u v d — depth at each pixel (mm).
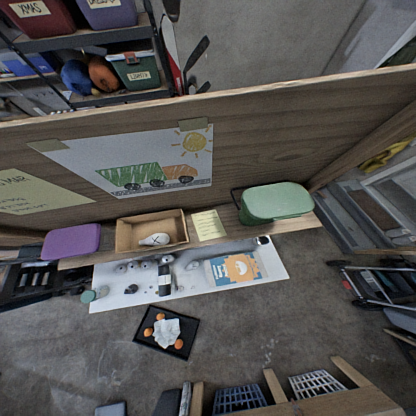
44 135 168
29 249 536
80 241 392
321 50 1545
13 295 1188
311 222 481
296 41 1441
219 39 1338
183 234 482
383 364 1223
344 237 1571
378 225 1438
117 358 1334
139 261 823
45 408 1210
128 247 457
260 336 1352
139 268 879
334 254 1655
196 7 1144
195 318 1444
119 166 239
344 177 1853
